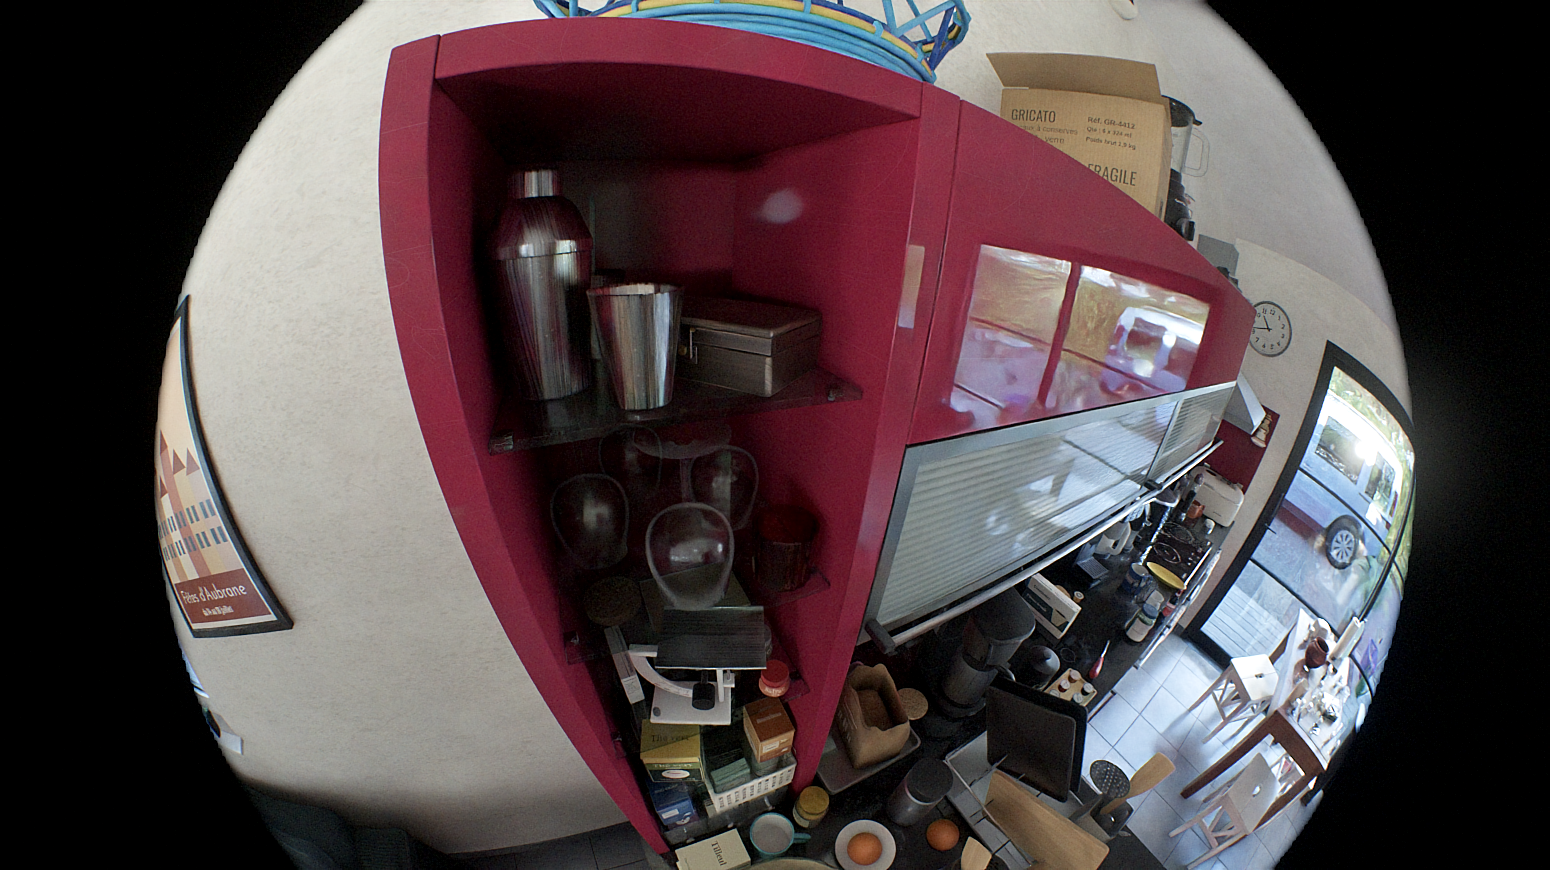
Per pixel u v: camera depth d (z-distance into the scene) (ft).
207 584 0.989
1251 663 4.708
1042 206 1.002
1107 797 2.144
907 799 2.273
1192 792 4.000
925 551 1.574
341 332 1.200
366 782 2.219
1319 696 2.525
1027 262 1.081
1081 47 1.898
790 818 2.511
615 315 0.804
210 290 0.627
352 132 0.828
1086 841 1.637
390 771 2.302
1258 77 1.125
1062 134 1.606
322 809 1.733
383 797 2.384
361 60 0.634
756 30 0.665
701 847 2.099
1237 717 4.512
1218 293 2.069
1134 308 1.502
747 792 2.238
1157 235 1.355
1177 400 2.385
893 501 1.321
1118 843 2.043
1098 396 1.672
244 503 1.135
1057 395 1.486
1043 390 1.421
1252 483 5.605
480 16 0.834
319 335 1.144
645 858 4.069
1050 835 1.888
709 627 1.575
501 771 2.873
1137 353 1.701
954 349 1.114
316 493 1.385
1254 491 5.576
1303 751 2.246
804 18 0.646
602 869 3.833
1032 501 1.831
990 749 2.842
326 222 0.957
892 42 0.755
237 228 0.623
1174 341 1.910
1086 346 1.434
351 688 1.861
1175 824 3.776
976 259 0.995
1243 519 5.835
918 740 2.950
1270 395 5.020
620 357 0.861
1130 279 1.388
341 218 0.991
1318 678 2.990
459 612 2.059
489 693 2.426
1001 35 1.700
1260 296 4.751
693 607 1.636
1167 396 2.218
